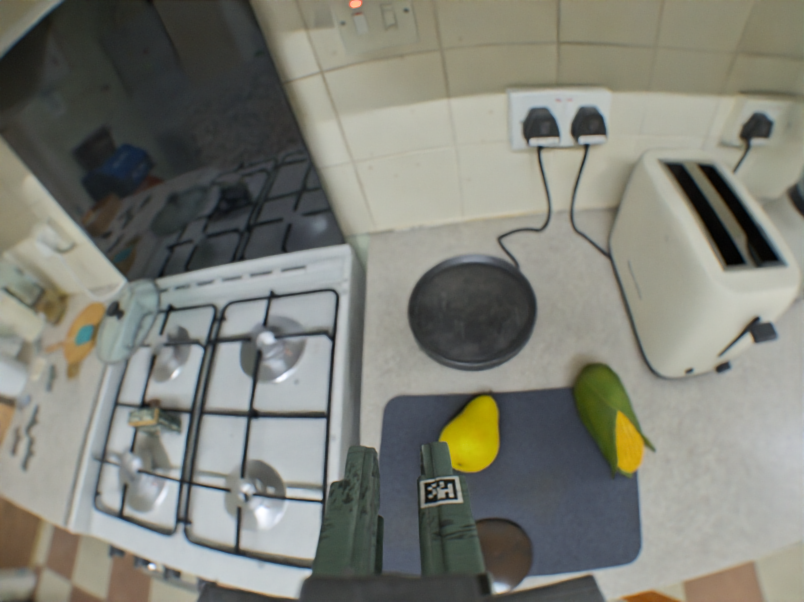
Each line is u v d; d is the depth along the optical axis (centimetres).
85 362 62.9
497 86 41.3
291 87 41.6
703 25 28.3
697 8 26.8
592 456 35.6
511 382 44.2
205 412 52.7
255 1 31.2
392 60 39.0
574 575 28.2
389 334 52.1
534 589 5.8
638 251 40.0
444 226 62.0
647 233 36.9
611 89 39.0
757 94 33.4
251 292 67.8
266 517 42.4
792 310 36.3
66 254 66.2
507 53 37.2
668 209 31.8
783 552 63.3
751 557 22.3
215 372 58.9
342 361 50.9
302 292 63.0
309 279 64.5
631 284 42.9
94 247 64.8
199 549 40.4
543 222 58.1
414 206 59.4
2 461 50.8
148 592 99.9
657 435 34.7
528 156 50.3
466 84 41.4
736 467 28.5
